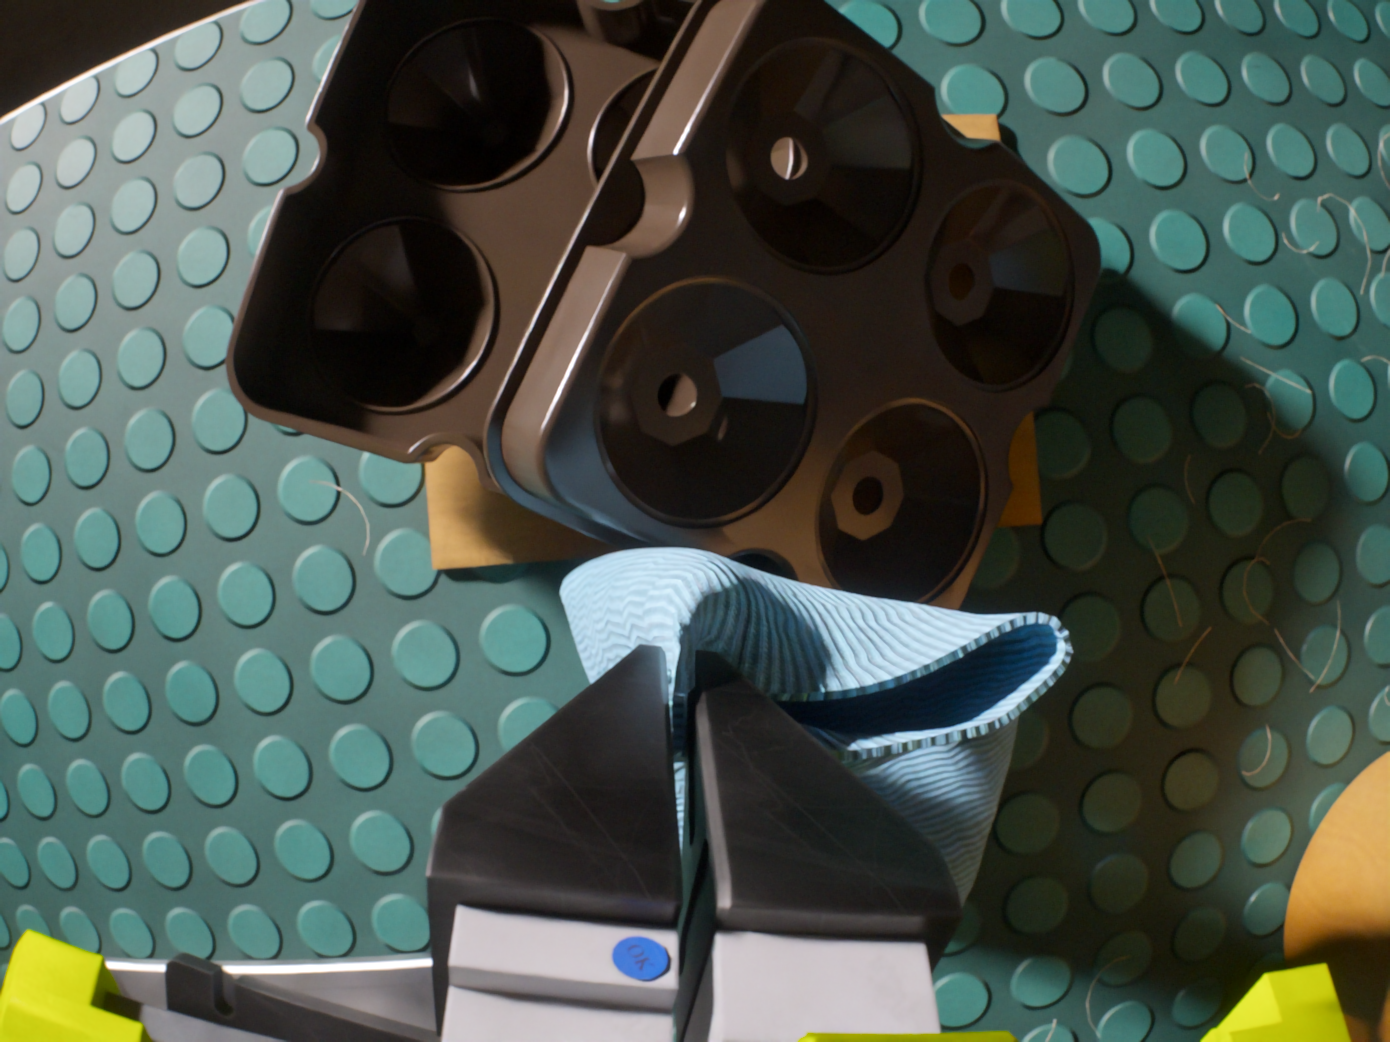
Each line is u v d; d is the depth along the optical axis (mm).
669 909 108
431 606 327
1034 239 288
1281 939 319
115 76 329
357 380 300
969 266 292
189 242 328
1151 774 321
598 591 225
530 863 109
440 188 289
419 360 313
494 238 289
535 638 326
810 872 114
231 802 329
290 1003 310
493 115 317
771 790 130
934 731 173
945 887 114
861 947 110
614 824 118
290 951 329
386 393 298
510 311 289
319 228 291
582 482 233
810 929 111
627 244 238
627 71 288
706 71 230
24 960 99
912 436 286
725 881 111
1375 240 316
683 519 248
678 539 247
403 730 327
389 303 311
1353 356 317
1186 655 320
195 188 328
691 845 139
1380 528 317
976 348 291
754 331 253
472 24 291
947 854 308
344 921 329
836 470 276
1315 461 318
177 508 329
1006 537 321
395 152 292
